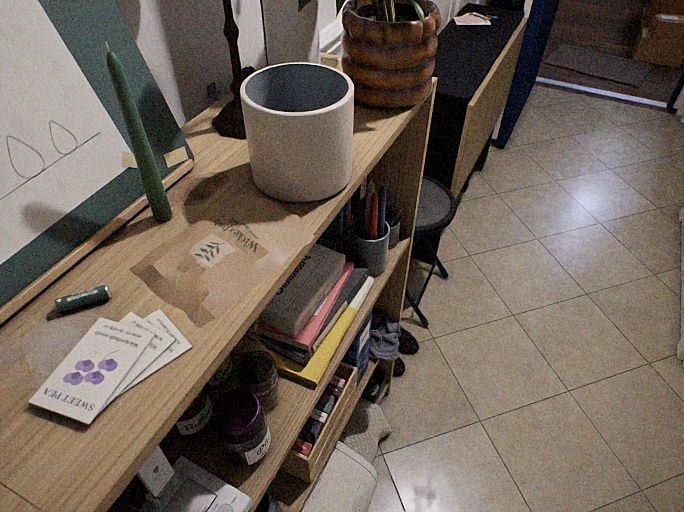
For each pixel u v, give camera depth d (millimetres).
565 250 2105
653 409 1590
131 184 589
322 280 863
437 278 1984
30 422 409
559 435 1525
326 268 884
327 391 1109
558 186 2423
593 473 1445
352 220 1096
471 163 1898
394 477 1432
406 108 786
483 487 1414
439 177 1738
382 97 760
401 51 711
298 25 772
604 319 1846
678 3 3371
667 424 1554
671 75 3300
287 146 552
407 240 1102
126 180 583
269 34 795
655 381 1662
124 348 452
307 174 580
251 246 543
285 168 574
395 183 1032
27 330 475
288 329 827
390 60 717
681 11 3392
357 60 739
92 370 436
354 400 1172
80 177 535
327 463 1126
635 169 2531
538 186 2421
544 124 2837
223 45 840
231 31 647
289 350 841
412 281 1971
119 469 383
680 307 1890
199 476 709
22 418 412
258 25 910
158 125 615
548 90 3132
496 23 1936
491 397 1615
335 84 612
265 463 750
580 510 1373
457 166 1671
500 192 2385
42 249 507
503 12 2022
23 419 411
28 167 490
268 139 553
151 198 560
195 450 763
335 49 1212
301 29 778
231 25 644
